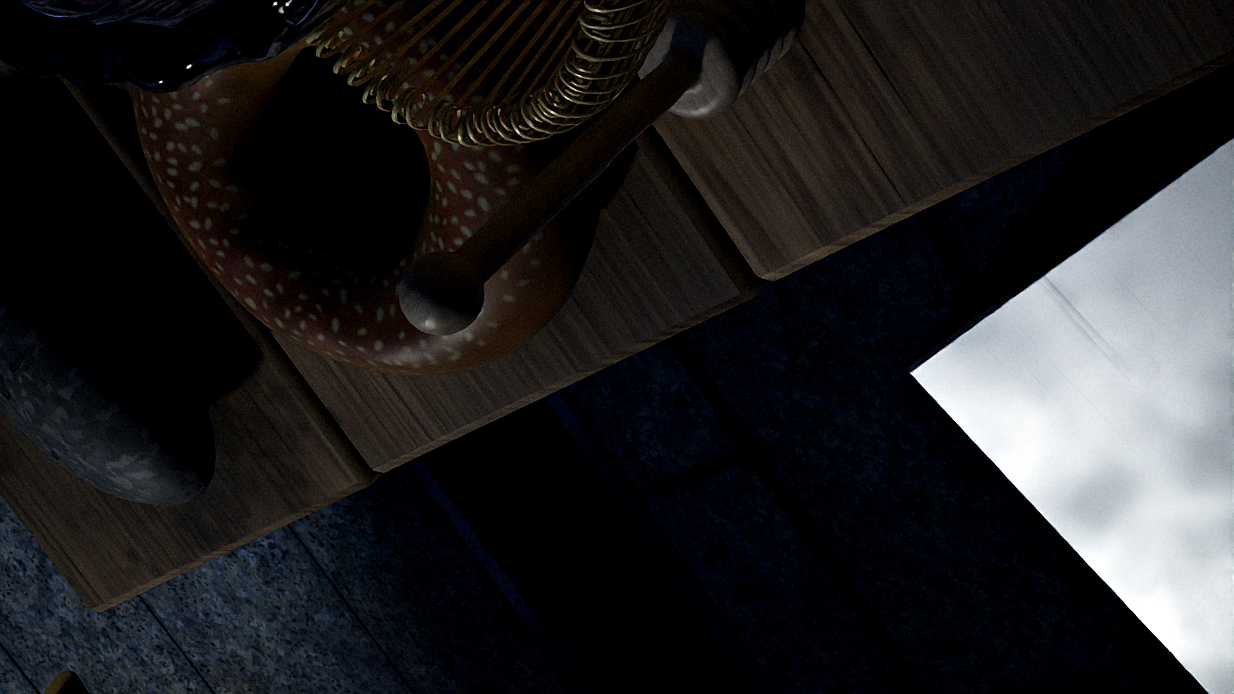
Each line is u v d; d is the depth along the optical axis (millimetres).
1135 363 603
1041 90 391
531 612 1694
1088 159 704
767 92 419
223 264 461
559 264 429
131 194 517
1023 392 626
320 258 455
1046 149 399
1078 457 628
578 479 1742
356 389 513
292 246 456
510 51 410
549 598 1688
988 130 400
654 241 450
